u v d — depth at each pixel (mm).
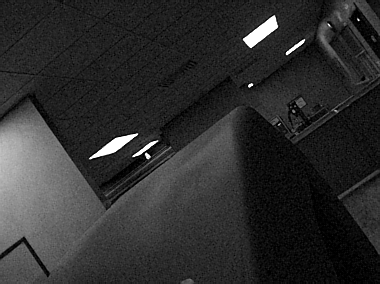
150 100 7187
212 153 120
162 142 12925
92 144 7317
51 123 3850
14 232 3903
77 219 3788
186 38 5382
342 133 7209
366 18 7202
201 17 5022
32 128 3801
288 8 7716
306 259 96
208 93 10359
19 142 3832
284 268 88
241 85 13586
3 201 3900
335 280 101
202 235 98
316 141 7290
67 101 4630
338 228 131
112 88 5254
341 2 8022
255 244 87
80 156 7550
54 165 3789
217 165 112
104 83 4871
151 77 5929
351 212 6218
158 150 12963
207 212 102
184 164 131
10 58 3059
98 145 7707
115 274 114
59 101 4473
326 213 134
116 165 11488
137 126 8494
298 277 90
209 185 108
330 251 130
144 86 6112
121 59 4556
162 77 6343
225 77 10116
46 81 3816
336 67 14670
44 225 3846
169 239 106
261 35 8259
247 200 95
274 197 102
